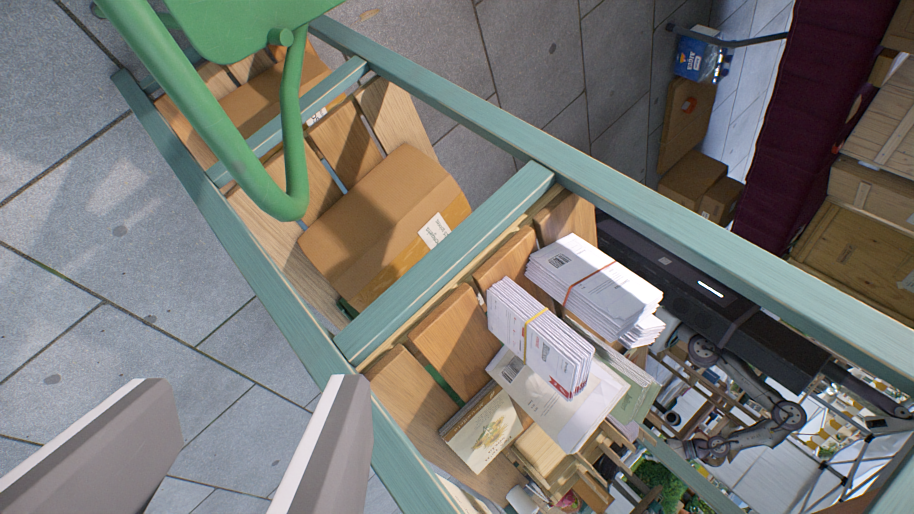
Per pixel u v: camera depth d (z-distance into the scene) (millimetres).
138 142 1022
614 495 6770
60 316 1113
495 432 713
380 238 714
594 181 472
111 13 254
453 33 1377
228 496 1870
